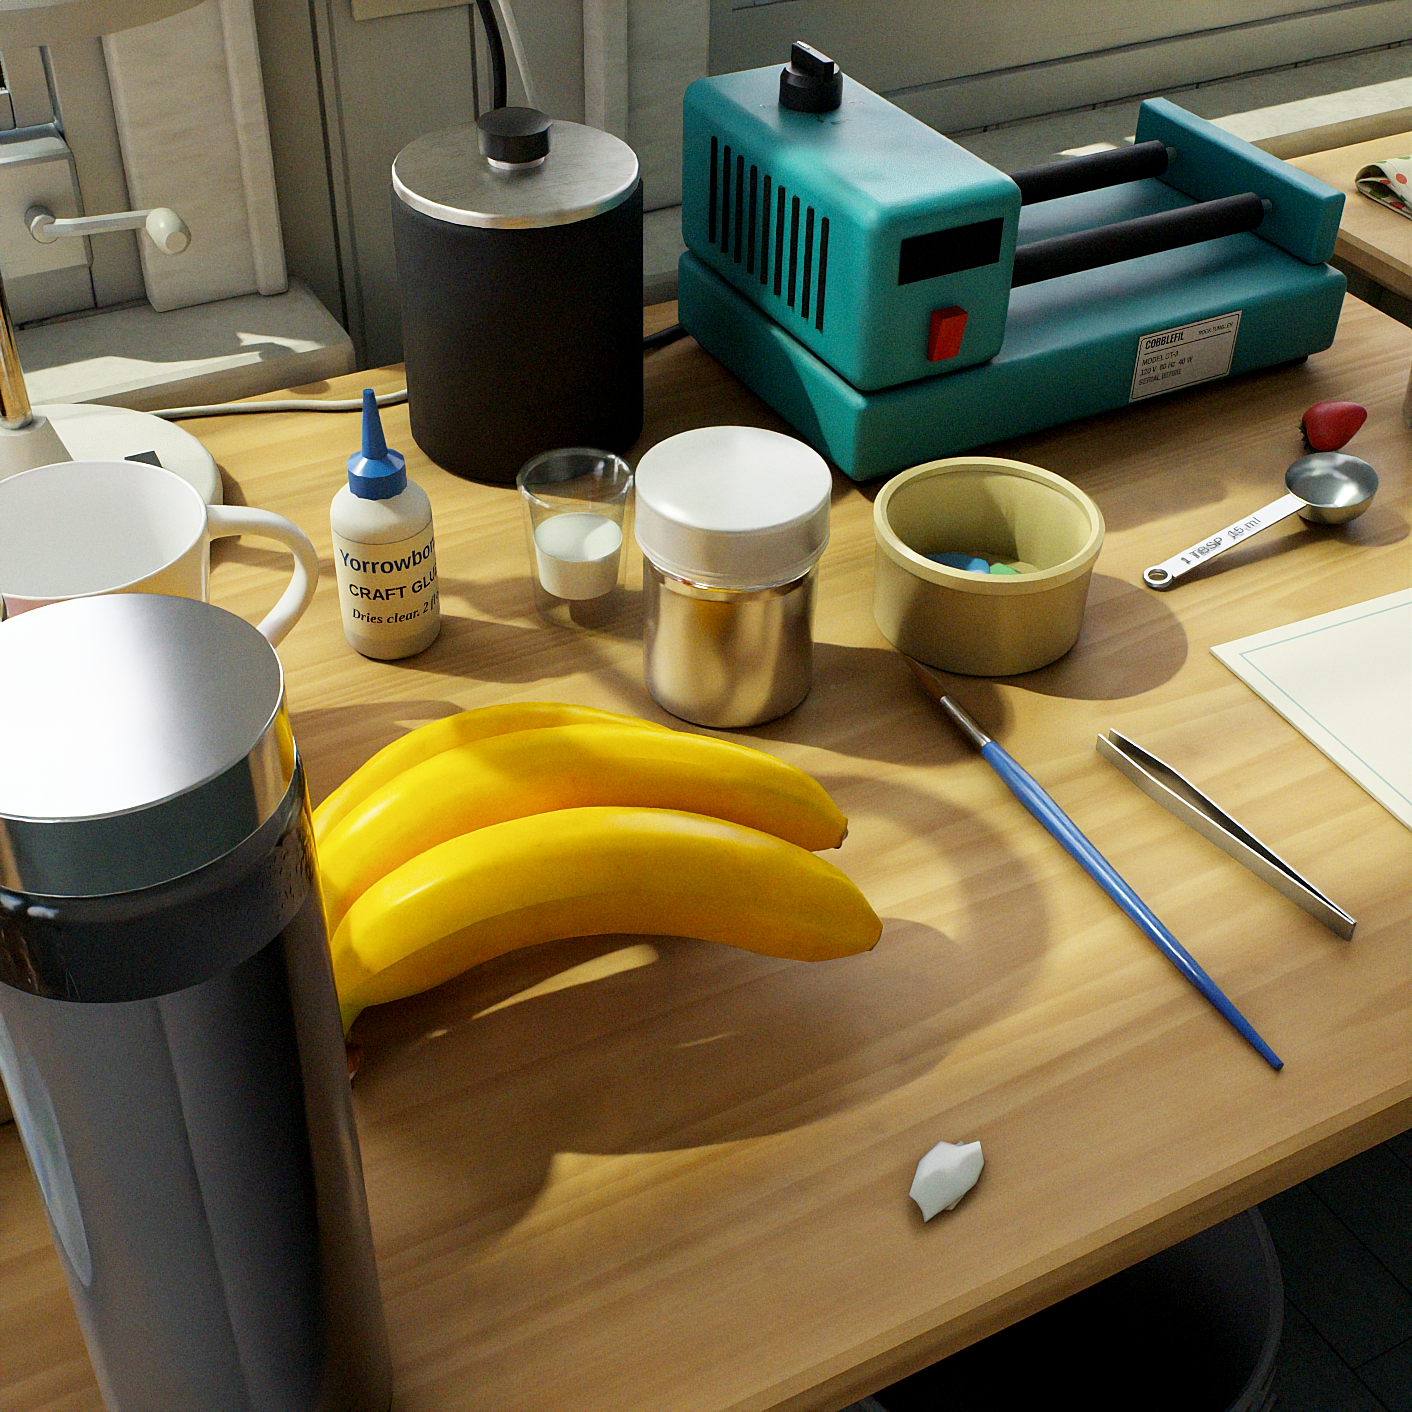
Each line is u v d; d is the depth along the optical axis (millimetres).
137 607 375
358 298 1027
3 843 332
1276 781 707
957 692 745
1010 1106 585
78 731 345
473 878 535
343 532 721
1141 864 670
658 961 630
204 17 889
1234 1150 573
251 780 346
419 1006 613
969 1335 535
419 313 823
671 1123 578
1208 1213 566
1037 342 866
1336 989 625
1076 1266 545
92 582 701
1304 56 1261
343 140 974
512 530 830
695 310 935
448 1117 578
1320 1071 598
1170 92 1221
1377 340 980
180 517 680
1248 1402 1050
